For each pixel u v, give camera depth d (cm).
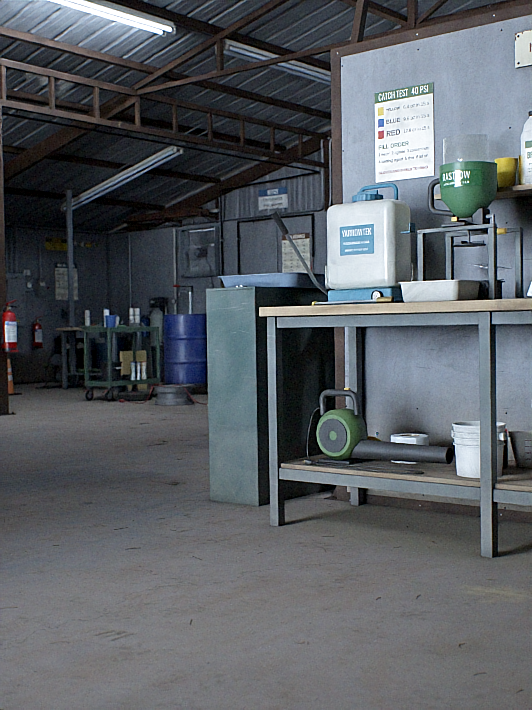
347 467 395.5
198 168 1482.4
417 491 370.7
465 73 422.7
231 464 469.2
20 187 1406.4
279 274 469.1
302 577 327.9
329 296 423.0
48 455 660.8
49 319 1610.3
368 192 417.6
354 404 407.8
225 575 332.3
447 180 380.3
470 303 350.2
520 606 290.2
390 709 213.9
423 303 362.2
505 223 413.3
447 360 432.5
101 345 1639.3
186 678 234.9
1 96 990.7
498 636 262.7
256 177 1492.6
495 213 416.0
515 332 412.1
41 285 1587.5
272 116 1339.7
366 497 461.2
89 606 297.6
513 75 409.0
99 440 745.8
